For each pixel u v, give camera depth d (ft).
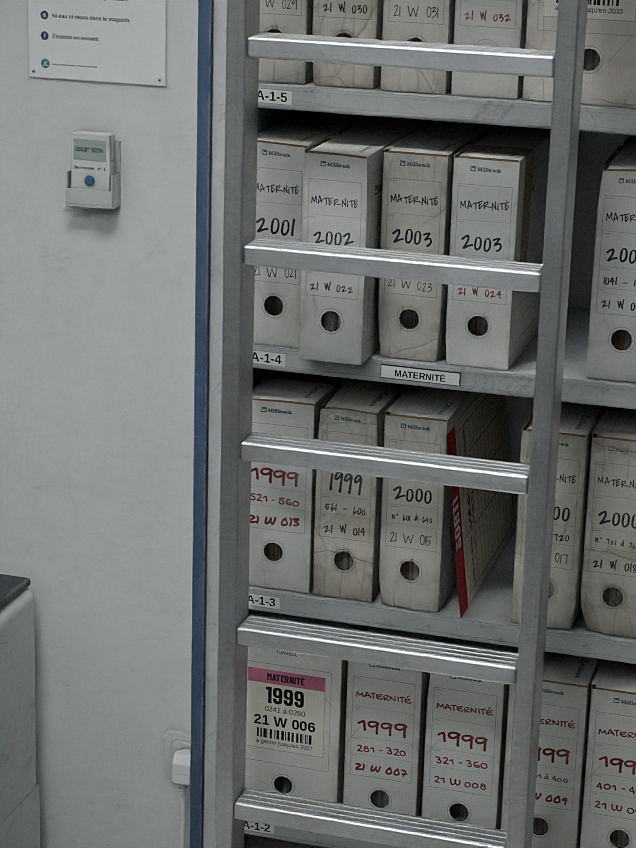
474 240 7.985
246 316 7.952
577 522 8.189
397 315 8.167
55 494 10.228
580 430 8.133
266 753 8.888
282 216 8.186
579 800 8.536
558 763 8.509
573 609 8.303
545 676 8.454
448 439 8.245
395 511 8.403
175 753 10.335
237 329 7.906
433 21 7.791
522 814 8.138
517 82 7.775
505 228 7.937
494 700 8.522
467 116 7.845
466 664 8.032
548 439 7.669
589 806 8.528
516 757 8.075
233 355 7.941
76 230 9.792
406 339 8.184
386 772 8.764
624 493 8.116
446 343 8.143
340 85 7.980
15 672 10.107
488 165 7.887
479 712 8.557
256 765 8.920
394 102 7.912
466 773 8.655
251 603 8.699
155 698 10.393
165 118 9.503
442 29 7.787
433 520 8.366
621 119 7.680
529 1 7.669
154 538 10.137
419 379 8.191
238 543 8.182
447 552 8.506
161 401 9.916
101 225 9.747
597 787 8.494
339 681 8.689
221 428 8.044
